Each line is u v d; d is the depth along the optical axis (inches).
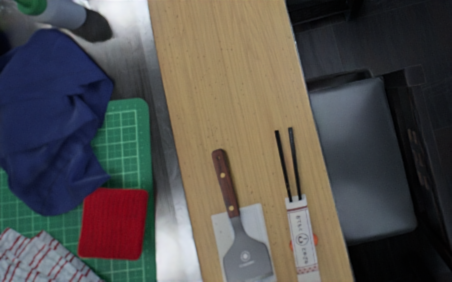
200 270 30.02
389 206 42.26
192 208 30.53
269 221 30.40
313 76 65.51
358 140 43.16
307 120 31.45
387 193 42.45
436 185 33.14
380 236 42.02
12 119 30.29
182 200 30.54
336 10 58.06
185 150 31.14
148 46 32.20
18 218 30.49
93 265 30.02
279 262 29.99
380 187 42.51
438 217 34.85
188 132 31.33
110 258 29.02
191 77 31.93
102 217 29.10
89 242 29.04
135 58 32.30
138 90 31.94
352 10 58.08
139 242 29.23
